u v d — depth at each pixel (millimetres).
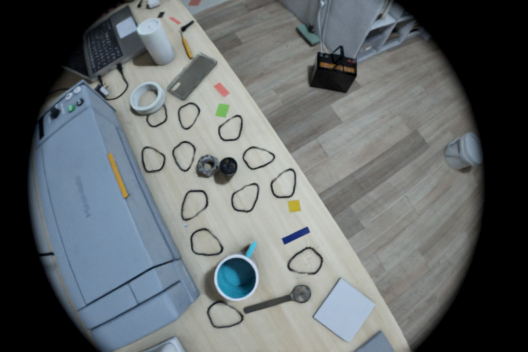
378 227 1347
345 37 1445
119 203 342
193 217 479
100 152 363
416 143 1482
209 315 429
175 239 468
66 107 389
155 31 470
